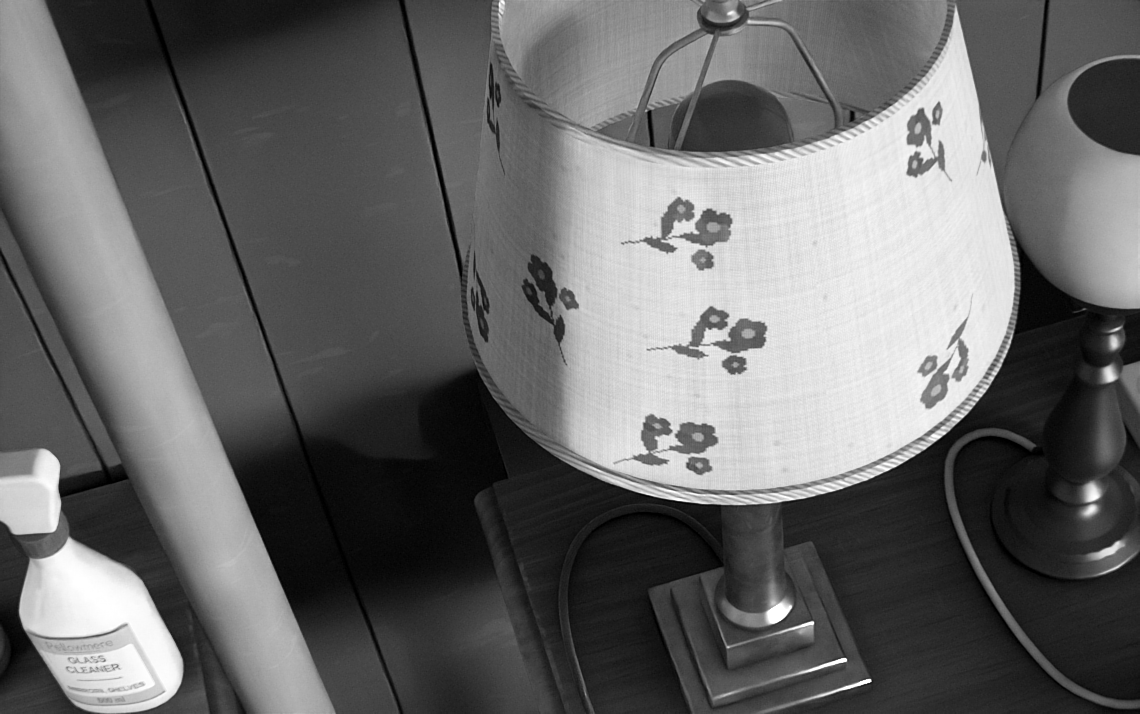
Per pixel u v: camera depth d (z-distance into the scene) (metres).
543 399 0.905
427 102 1.262
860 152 0.782
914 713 1.217
